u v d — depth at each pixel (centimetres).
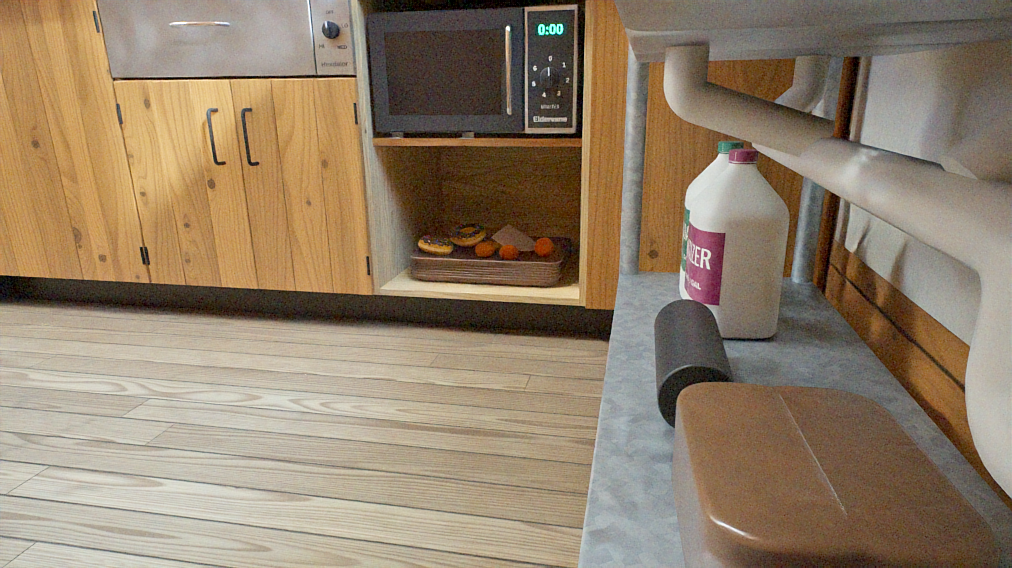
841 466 49.9
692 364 71.3
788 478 48.4
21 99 169.3
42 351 159.5
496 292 161.8
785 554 41.5
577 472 105.9
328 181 158.3
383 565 85.9
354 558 87.2
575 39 139.8
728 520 43.8
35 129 171.1
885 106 109.8
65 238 179.6
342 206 159.5
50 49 163.3
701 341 77.6
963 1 31.2
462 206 214.7
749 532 42.7
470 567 85.2
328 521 94.8
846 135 133.7
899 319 102.4
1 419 126.6
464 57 145.7
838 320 109.0
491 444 114.5
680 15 34.2
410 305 173.9
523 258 173.2
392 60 149.2
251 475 106.5
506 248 170.3
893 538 42.0
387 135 166.3
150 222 172.4
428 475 105.6
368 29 148.6
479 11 142.2
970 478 65.3
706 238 97.7
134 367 149.3
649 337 102.6
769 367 91.2
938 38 57.2
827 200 136.2
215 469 108.4
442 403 129.8
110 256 178.3
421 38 146.4
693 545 48.4
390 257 172.8
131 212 172.7
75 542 91.6
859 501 45.7
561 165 203.9
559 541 89.9
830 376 88.2
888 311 106.9
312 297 179.5
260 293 182.6
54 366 150.6
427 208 200.9
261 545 90.1
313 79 151.4
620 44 135.5
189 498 100.8
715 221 96.3
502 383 138.3
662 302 119.3
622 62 136.4
